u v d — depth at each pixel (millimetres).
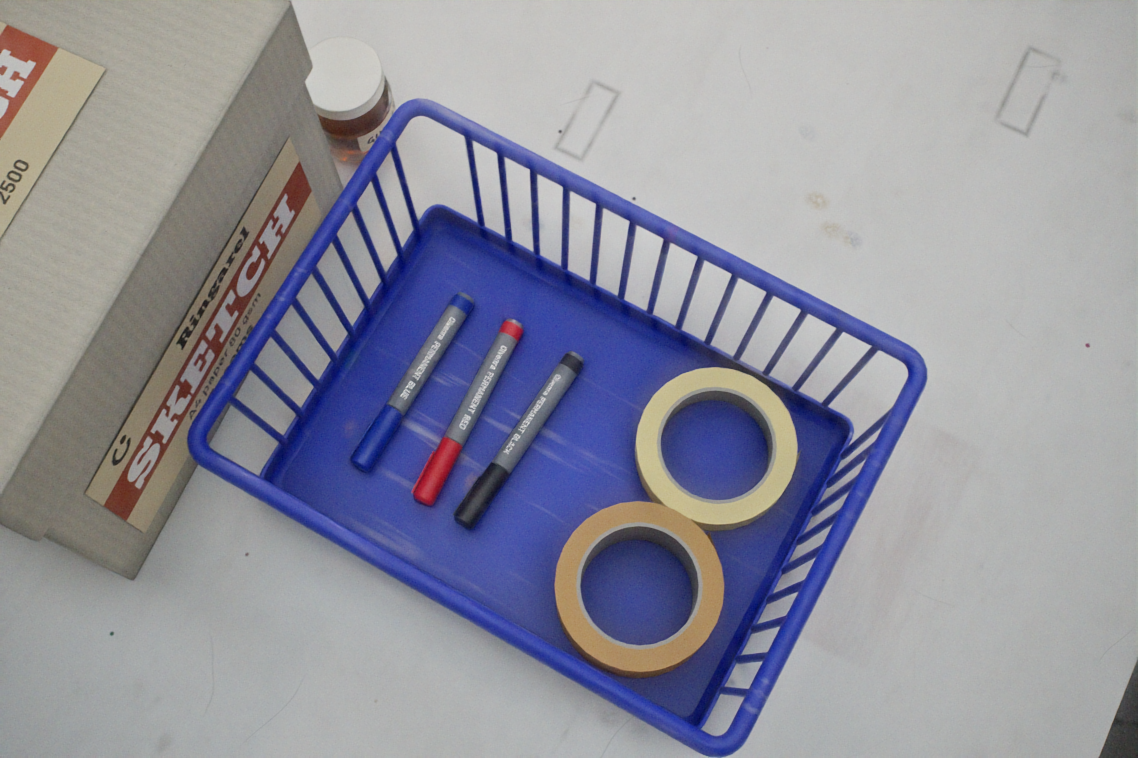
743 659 897
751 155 1062
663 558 972
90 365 758
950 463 992
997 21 1092
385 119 1021
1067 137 1063
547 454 994
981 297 1027
